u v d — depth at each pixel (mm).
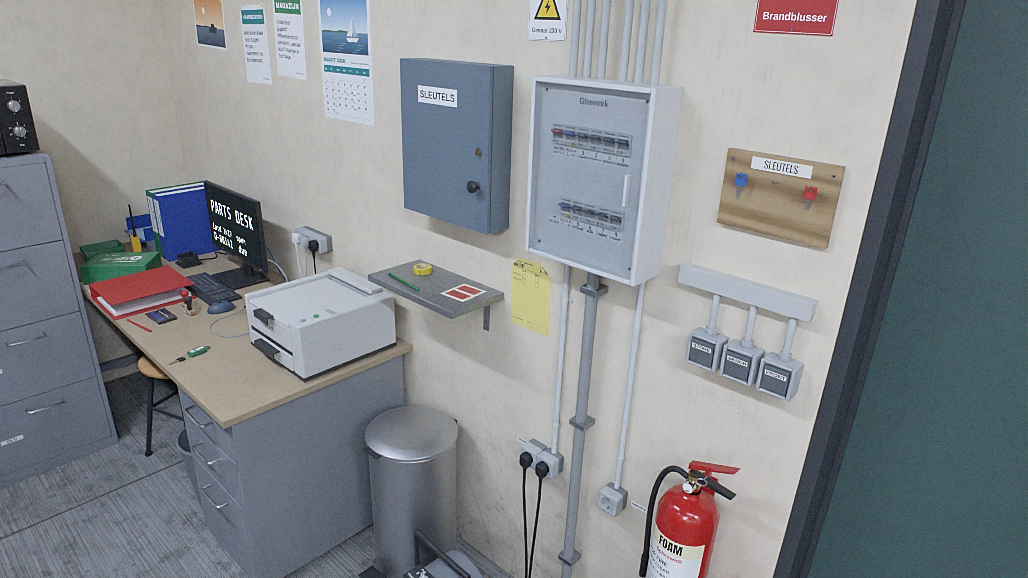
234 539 2159
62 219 2454
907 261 1271
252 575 2131
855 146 1149
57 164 2899
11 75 2672
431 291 1880
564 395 1836
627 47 1371
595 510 1874
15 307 2415
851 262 1207
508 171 1741
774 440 1417
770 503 1466
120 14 2914
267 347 2091
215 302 2533
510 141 1713
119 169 3104
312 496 2170
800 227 1242
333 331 2046
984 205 1156
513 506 2142
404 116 1854
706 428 1533
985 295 1192
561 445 1900
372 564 2285
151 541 2333
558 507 1985
